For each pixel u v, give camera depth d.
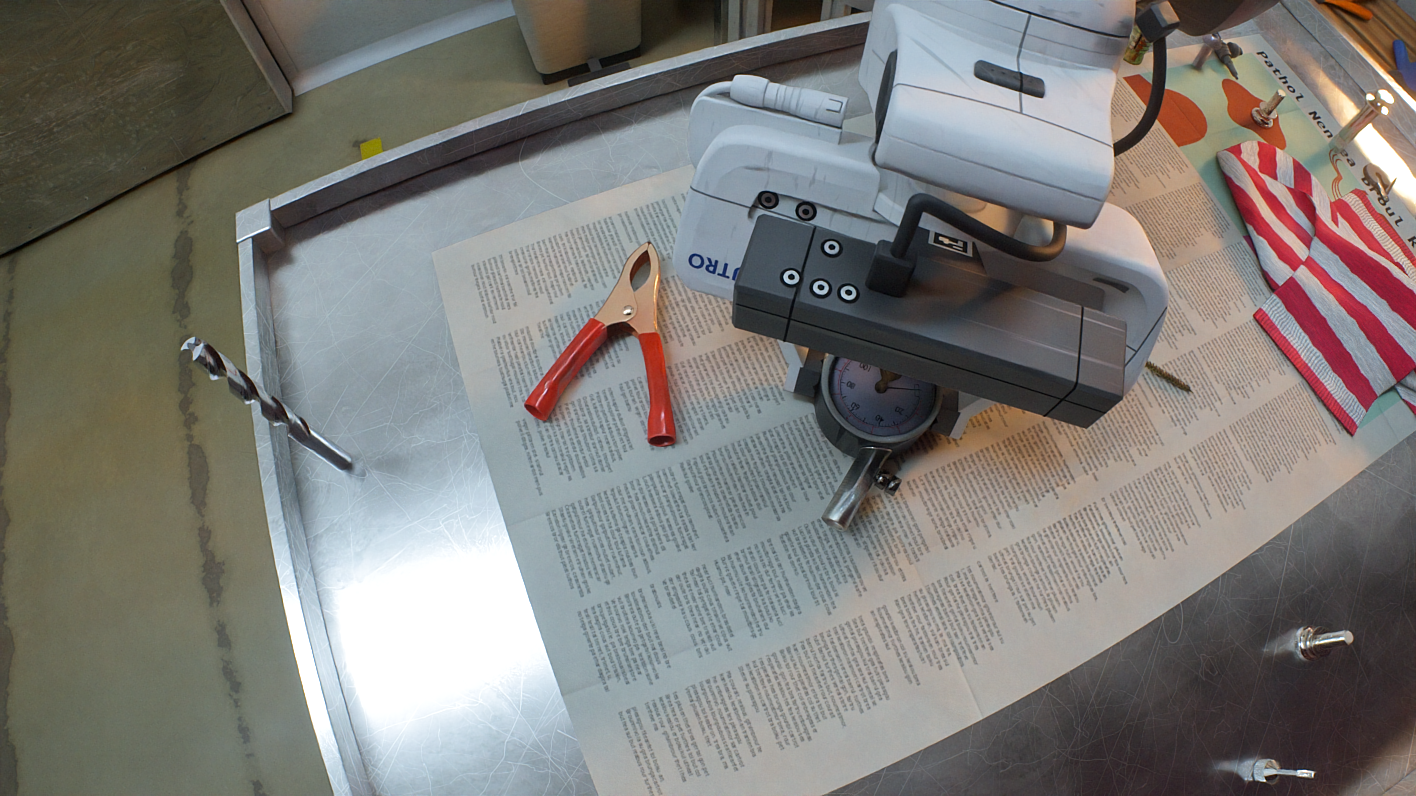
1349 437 0.346
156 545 1.171
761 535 0.332
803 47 0.438
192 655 1.096
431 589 0.322
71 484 1.213
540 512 0.336
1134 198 0.407
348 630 0.313
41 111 1.194
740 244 0.294
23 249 1.450
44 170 1.307
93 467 1.228
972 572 0.324
